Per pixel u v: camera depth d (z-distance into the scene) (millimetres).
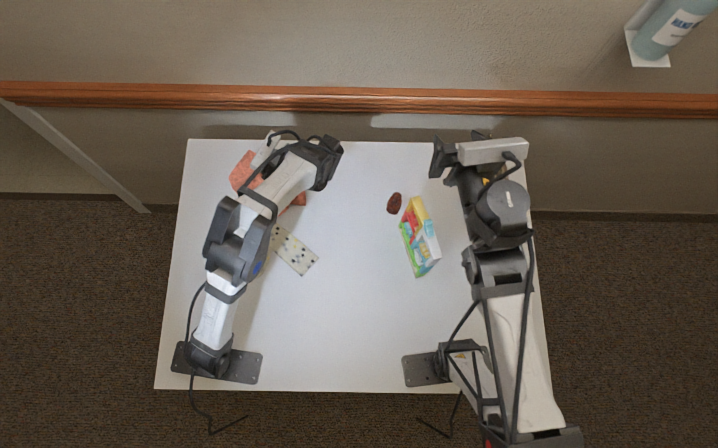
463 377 722
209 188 1093
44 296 1814
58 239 1889
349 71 1008
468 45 921
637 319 1797
